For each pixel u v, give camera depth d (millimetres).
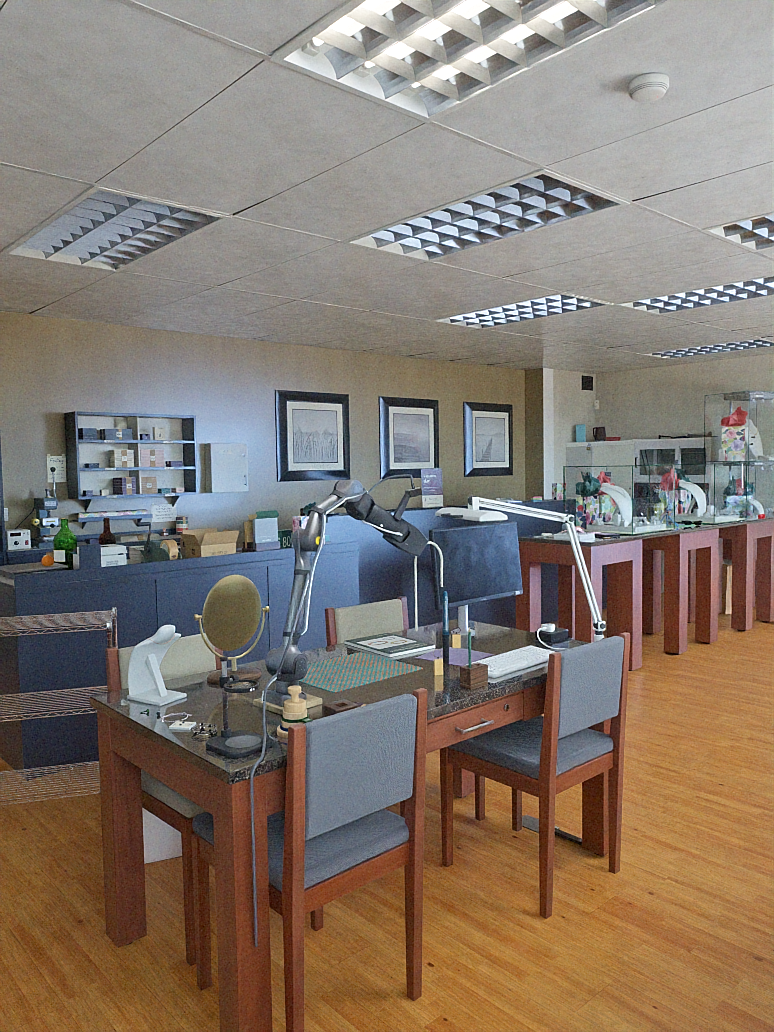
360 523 5384
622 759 2643
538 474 8949
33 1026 1981
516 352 7591
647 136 2598
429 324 6013
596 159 2792
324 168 2830
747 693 4703
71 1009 2041
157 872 2728
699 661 5471
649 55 2078
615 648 2545
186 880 2198
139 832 2301
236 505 6517
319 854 1877
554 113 2414
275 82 2193
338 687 2331
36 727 3519
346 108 2359
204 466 6305
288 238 3688
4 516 5272
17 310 5256
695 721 4213
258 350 6608
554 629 2895
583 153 2737
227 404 6427
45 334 5444
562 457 9134
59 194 3053
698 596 5986
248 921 1763
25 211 3242
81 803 3305
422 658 2668
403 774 1961
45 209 3222
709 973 2142
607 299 5197
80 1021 1996
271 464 6735
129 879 2285
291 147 2637
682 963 2186
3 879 2698
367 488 7476
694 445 7993
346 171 2861
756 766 3582
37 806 3282
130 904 2290
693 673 5165
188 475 6119
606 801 2750
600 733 2682
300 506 6956
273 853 1886
